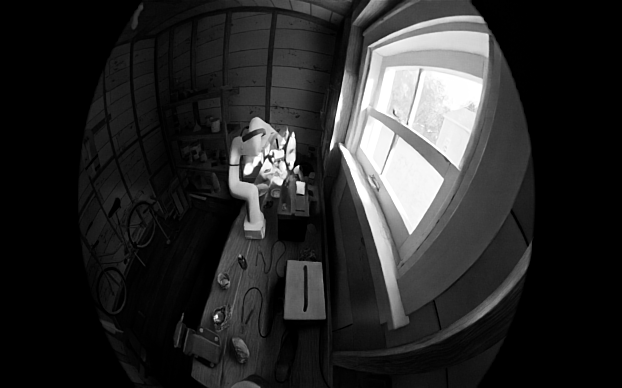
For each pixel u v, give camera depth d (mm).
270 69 1137
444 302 120
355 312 442
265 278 625
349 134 756
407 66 304
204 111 1383
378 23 309
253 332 438
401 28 199
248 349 381
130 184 823
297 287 488
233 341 346
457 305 90
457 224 125
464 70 86
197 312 924
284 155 1411
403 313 204
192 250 1381
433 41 131
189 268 1211
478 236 78
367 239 453
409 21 154
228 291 532
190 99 910
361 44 534
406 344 156
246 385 207
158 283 874
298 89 1316
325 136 1131
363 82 568
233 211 1851
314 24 890
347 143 786
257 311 507
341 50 760
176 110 1276
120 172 561
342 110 733
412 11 123
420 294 177
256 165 1874
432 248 176
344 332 485
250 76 1211
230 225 1812
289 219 699
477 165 90
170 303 821
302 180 1173
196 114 1337
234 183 634
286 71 1203
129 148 706
